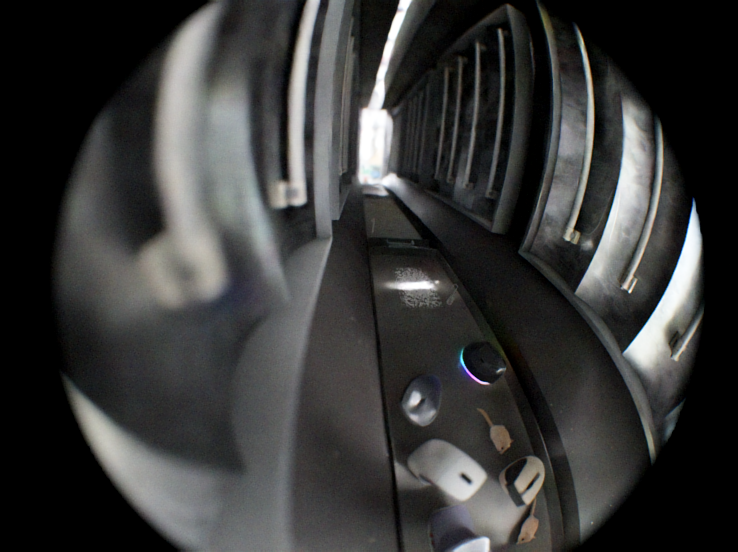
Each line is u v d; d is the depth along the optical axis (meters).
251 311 0.158
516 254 0.479
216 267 0.071
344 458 0.151
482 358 0.356
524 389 0.290
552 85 0.120
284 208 0.249
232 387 0.115
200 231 0.059
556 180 0.272
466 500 0.148
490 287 0.484
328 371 0.227
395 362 0.390
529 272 0.416
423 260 0.771
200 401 0.069
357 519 0.093
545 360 0.272
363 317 0.371
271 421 0.102
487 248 0.576
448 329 0.474
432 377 0.330
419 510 0.146
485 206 0.633
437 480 0.148
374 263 0.722
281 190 0.195
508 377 0.335
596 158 0.142
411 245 0.878
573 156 0.201
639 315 0.093
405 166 1.713
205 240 0.061
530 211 0.419
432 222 0.919
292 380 0.133
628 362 0.101
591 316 0.207
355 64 0.584
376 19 0.283
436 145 0.945
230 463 0.057
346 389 0.227
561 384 0.217
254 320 0.164
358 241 0.642
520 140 0.348
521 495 0.093
